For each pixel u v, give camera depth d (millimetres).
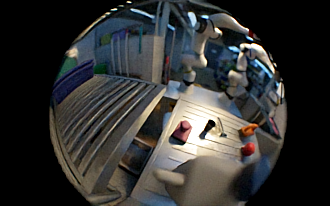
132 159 894
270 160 326
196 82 2896
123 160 857
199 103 508
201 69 4840
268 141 364
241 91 1199
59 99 157
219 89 2866
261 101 912
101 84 292
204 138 336
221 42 3046
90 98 228
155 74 1305
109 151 122
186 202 50
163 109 868
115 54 1091
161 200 157
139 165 856
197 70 4373
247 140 338
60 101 168
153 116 1502
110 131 153
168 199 162
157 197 164
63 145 81
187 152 287
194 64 603
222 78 2851
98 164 98
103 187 89
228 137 346
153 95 255
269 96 677
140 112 200
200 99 785
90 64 280
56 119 112
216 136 350
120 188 209
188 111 444
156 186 194
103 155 113
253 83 2296
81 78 275
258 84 2181
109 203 72
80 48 650
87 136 128
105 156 113
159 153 278
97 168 92
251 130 339
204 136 346
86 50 850
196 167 80
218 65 4215
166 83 1411
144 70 1196
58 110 142
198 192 54
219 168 63
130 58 1098
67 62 227
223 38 2747
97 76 365
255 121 938
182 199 56
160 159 262
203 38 398
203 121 409
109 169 114
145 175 213
